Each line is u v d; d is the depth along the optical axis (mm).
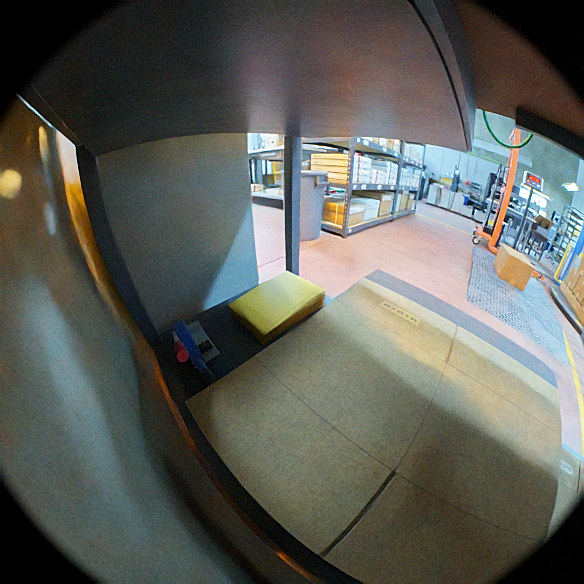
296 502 168
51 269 157
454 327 412
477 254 1630
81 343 200
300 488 184
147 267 527
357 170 1483
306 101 184
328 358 359
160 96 101
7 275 56
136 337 623
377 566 82
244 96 155
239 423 257
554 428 130
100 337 290
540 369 538
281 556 223
